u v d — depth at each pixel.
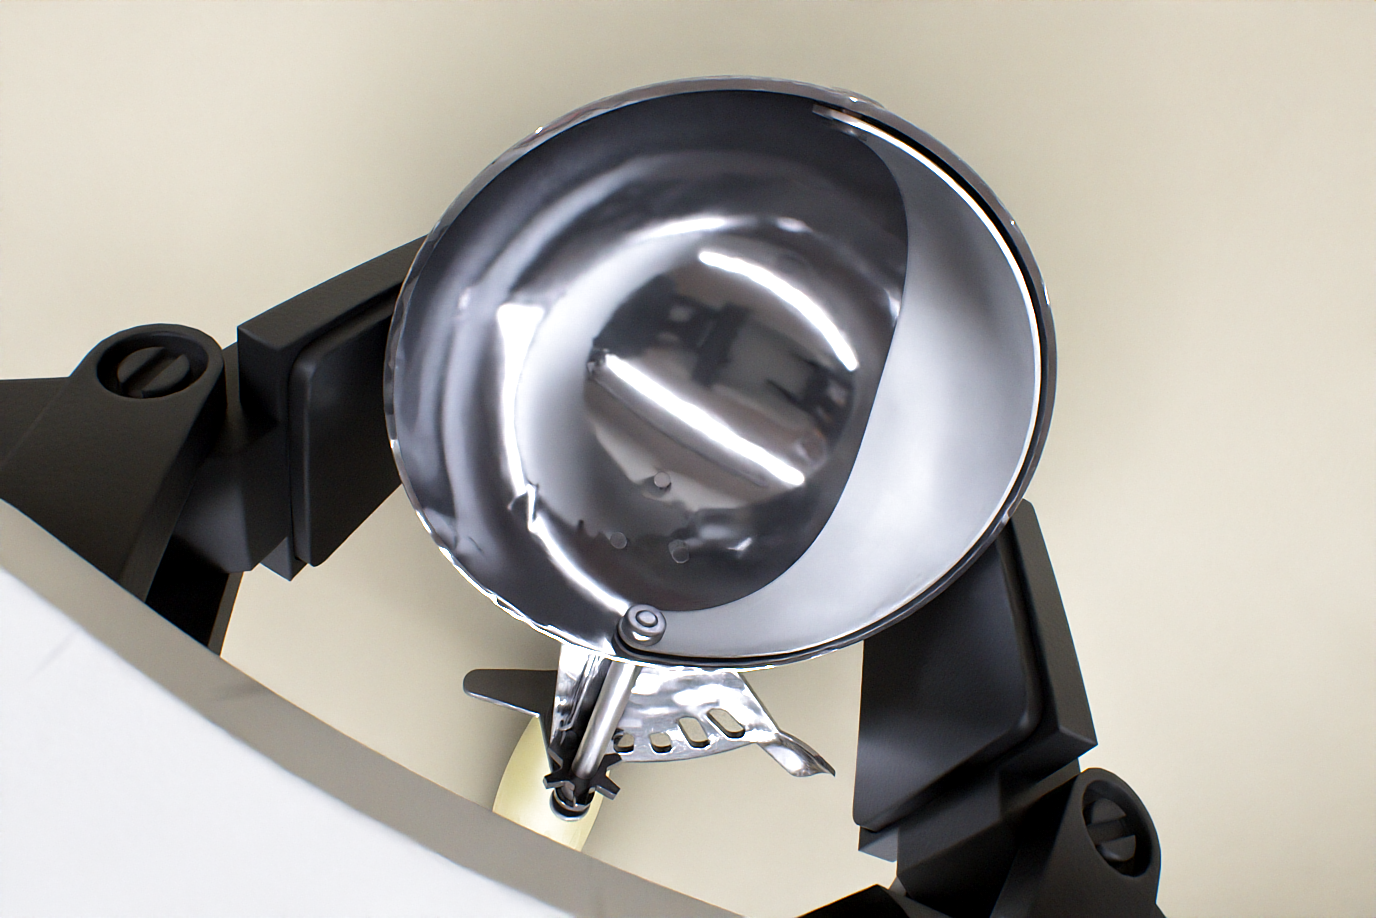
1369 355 0.083
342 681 0.152
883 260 0.078
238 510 0.051
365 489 0.071
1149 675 0.125
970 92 0.075
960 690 0.062
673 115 0.061
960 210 0.056
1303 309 0.082
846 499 0.091
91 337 0.107
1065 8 0.067
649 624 0.081
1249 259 0.080
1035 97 0.074
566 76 0.080
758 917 0.200
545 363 0.088
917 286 0.076
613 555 0.091
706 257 0.088
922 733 0.065
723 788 0.157
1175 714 0.132
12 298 0.104
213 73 0.080
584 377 0.093
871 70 0.076
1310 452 0.094
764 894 0.189
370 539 0.125
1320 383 0.087
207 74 0.081
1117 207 0.080
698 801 0.162
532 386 0.087
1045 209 0.082
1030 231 0.084
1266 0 0.062
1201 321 0.086
